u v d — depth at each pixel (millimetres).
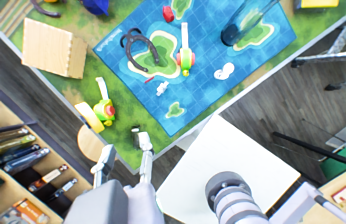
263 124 1446
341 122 1490
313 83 1379
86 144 709
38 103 1278
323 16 415
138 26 392
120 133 460
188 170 480
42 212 958
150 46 385
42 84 1244
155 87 432
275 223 313
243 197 385
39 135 1265
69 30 387
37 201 953
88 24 387
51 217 977
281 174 505
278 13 403
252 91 1363
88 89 424
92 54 404
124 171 1477
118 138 464
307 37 426
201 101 449
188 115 456
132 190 78
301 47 432
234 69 433
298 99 1407
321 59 1092
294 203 304
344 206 775
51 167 1285
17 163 995
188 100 446
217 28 405
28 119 1271
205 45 413
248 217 323
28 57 341
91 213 50
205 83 437
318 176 1629
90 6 343
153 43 404
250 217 322
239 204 362
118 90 430
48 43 337
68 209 1243
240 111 1401
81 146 710
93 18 384
